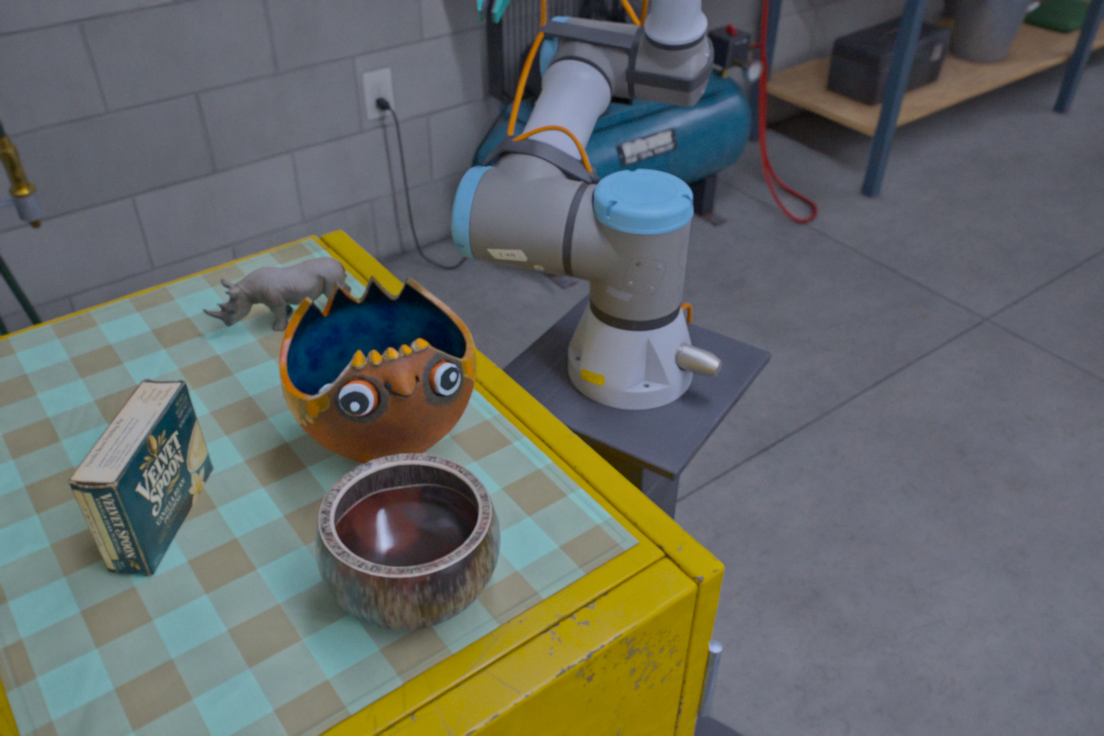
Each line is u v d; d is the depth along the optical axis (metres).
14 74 1.954
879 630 1.770
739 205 3.064
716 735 1.587
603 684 0.644
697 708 0.782
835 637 1.757
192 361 0.848
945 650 1.737
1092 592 1.844
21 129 2.014
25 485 0.725
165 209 2.296
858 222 2.982
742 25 3.198
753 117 3.388
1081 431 2.214
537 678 0.598
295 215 2.523
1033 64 3.463
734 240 2.889
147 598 0.643
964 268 2.773
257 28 2.210
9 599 0.641
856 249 2.853
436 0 2.455
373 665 0.603
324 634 0.621
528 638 0.622
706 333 1.027
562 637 0.622
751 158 3.334
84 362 0.846
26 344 0.866
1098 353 2.453
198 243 2.394
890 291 2.674
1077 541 1.947
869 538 1.949
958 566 1.893
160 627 0.624
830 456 2.140
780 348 2.459
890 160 3.331
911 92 3.246
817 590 1.843
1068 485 2.074
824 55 3.551
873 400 2.297
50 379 0.827
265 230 2.491
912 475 2.095
